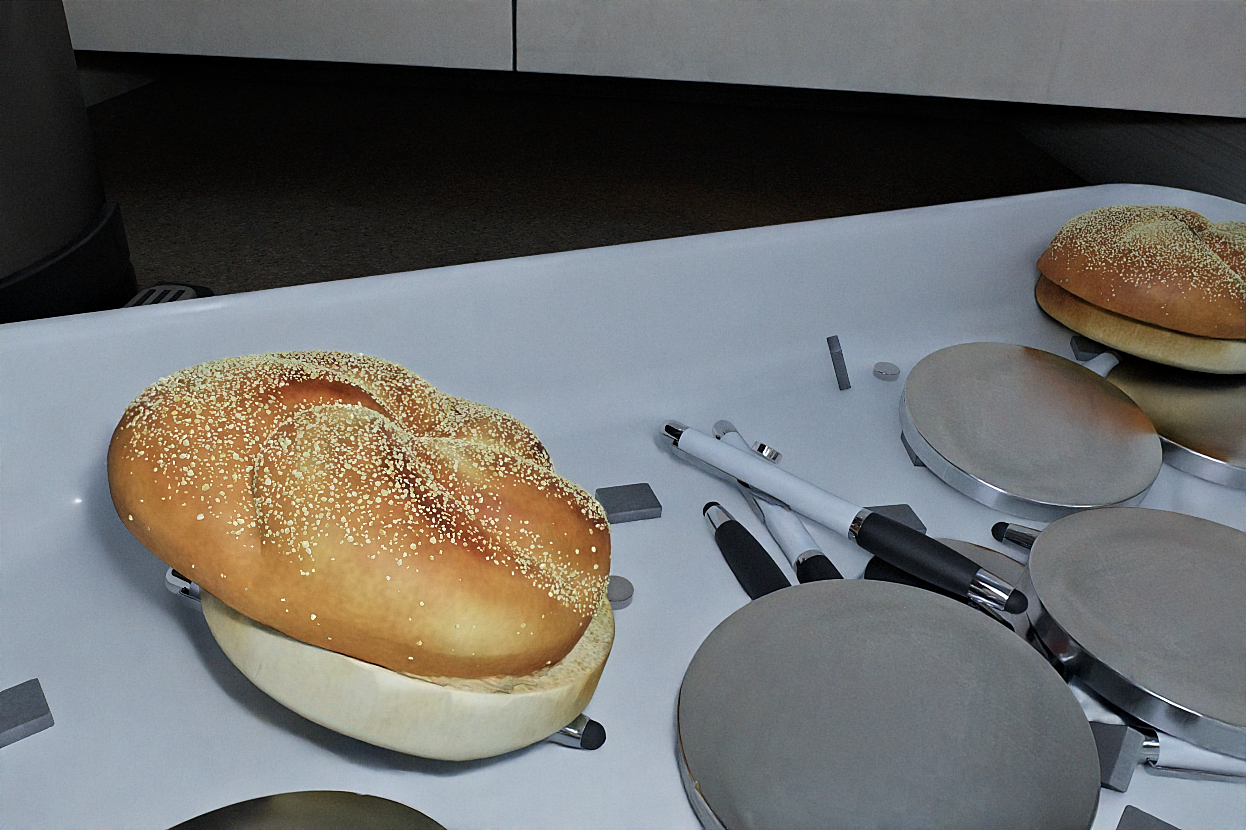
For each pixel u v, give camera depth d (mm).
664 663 267
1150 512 307
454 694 193
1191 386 409
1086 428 363
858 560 315
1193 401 397
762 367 414
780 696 233
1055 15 551
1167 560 284
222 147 876
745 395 403
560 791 226
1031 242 470
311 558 178
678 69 577
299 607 180
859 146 1000
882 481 354
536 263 348
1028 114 1076
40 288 392
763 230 392
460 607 182
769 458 350
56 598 272
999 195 860
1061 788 208
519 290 349
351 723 191
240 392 199
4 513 288
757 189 835
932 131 1085
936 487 353
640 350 384
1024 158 993
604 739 234
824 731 224
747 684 237
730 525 308
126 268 493
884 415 395
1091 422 366
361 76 1161
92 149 457
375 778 225
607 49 573
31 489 293
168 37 579
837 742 221
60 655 253
